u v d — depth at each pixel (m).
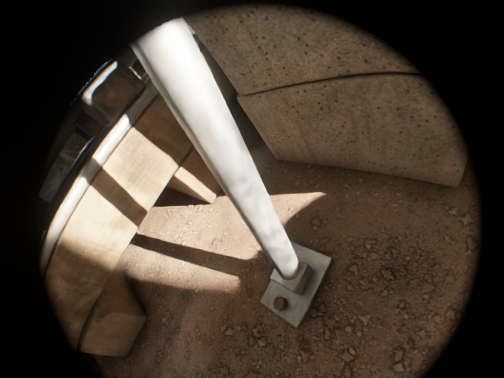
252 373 0.317
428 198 0.295
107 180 0.379
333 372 0.261
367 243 0.318
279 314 0.328
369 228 0.327
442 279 0.240
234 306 0.394
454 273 0.234
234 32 0.237
